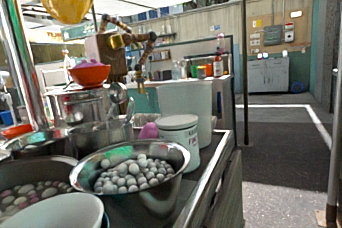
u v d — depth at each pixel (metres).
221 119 2.063
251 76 5.229
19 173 0.481
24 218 0.229
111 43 1.662
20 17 0.627
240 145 2.510
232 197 0.535
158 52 2.601
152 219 0.302
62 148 0.540
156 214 0.302
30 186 0.463
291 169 1.903
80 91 0.647
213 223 0.391
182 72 2.244
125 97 0.551
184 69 2.233
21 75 0.645
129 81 2.575
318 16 4.142
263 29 5.250
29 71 0.651
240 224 0.676
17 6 0.619
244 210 1.465
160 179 0.334
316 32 4.335
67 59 3.099
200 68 1.985
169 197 0.308
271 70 5.011
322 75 3.786
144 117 0.911
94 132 0.492
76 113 0.662
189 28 6.020
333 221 1.276
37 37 5.611
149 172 0.338
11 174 0.476
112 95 0.580
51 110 0.692
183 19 6.027
